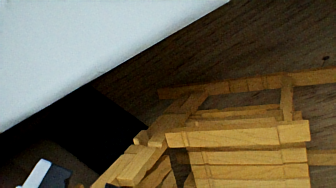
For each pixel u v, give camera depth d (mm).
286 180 186
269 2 194
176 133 165
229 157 193
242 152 188
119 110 271
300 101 212
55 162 190
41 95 89
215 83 224
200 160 203
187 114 197
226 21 209
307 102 211
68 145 250
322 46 193
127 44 72
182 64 234
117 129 263
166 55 236
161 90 246
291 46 200
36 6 77
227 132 153
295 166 181
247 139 151
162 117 199
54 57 81
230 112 194
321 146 219
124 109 273
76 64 79
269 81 208
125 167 153
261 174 190
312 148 222
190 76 236
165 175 186
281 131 144
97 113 266
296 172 182
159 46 236
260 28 203
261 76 211
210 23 214
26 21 80
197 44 223
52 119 257
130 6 67
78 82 84
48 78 85
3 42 86
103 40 73
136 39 71
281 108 159
